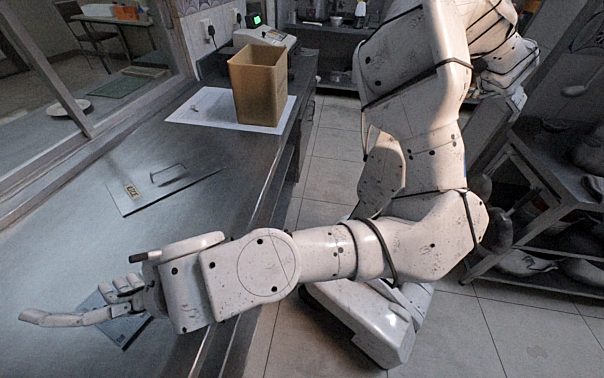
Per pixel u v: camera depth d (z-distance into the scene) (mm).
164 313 275
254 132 960
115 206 651
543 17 1056
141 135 905
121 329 440
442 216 305
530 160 1050
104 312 281
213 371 695
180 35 1156
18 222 599
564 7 961
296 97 1223
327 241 298
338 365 1132
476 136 1412
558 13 985
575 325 1314
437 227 303
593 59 968
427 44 296
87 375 392
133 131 923
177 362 410
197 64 1275
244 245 250
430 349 1198
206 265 236
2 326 436
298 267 259
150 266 284
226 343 746
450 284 1451
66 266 523
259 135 945
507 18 559
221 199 688
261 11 3256
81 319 282
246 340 1046
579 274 1324
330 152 2395
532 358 1191
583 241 1129
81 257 540
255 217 666
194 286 244
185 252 246
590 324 1322
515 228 1166
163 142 879
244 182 745
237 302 236
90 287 493
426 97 305
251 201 688
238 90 893
